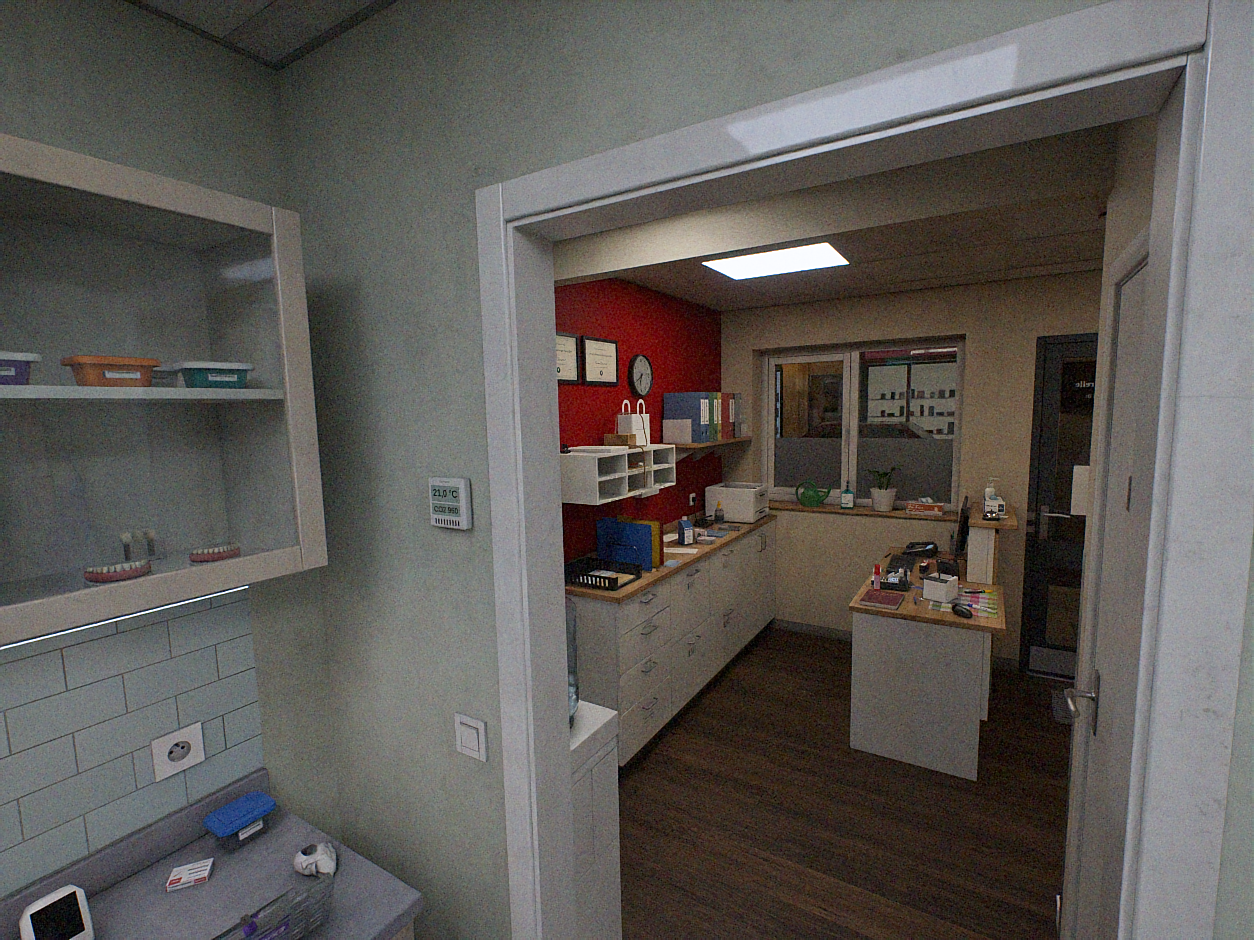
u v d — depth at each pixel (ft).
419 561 3.861
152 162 3.509
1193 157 1.760
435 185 3.420
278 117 4.106
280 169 4.131
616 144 2.776
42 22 3.087
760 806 8.380
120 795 3.497
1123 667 2.169
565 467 8.858
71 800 3.308
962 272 11.016
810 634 14.600
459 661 3.760
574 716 4.920
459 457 3.559
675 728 10.467
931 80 2.054
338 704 4.556
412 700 4.060
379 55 3.548
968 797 8.473
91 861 3.353
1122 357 4.268
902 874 7.117
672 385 12.829
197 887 3.422
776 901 6.770
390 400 3.840
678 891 6.940
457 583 3.690
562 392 9.568
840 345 14.153
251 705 4.106
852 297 13.266
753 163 2.442
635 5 2.651
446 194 3.382
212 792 3.924
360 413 4.020
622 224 3.141
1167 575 1.866
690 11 2.522
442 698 3.888
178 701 3.731
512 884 3.654
